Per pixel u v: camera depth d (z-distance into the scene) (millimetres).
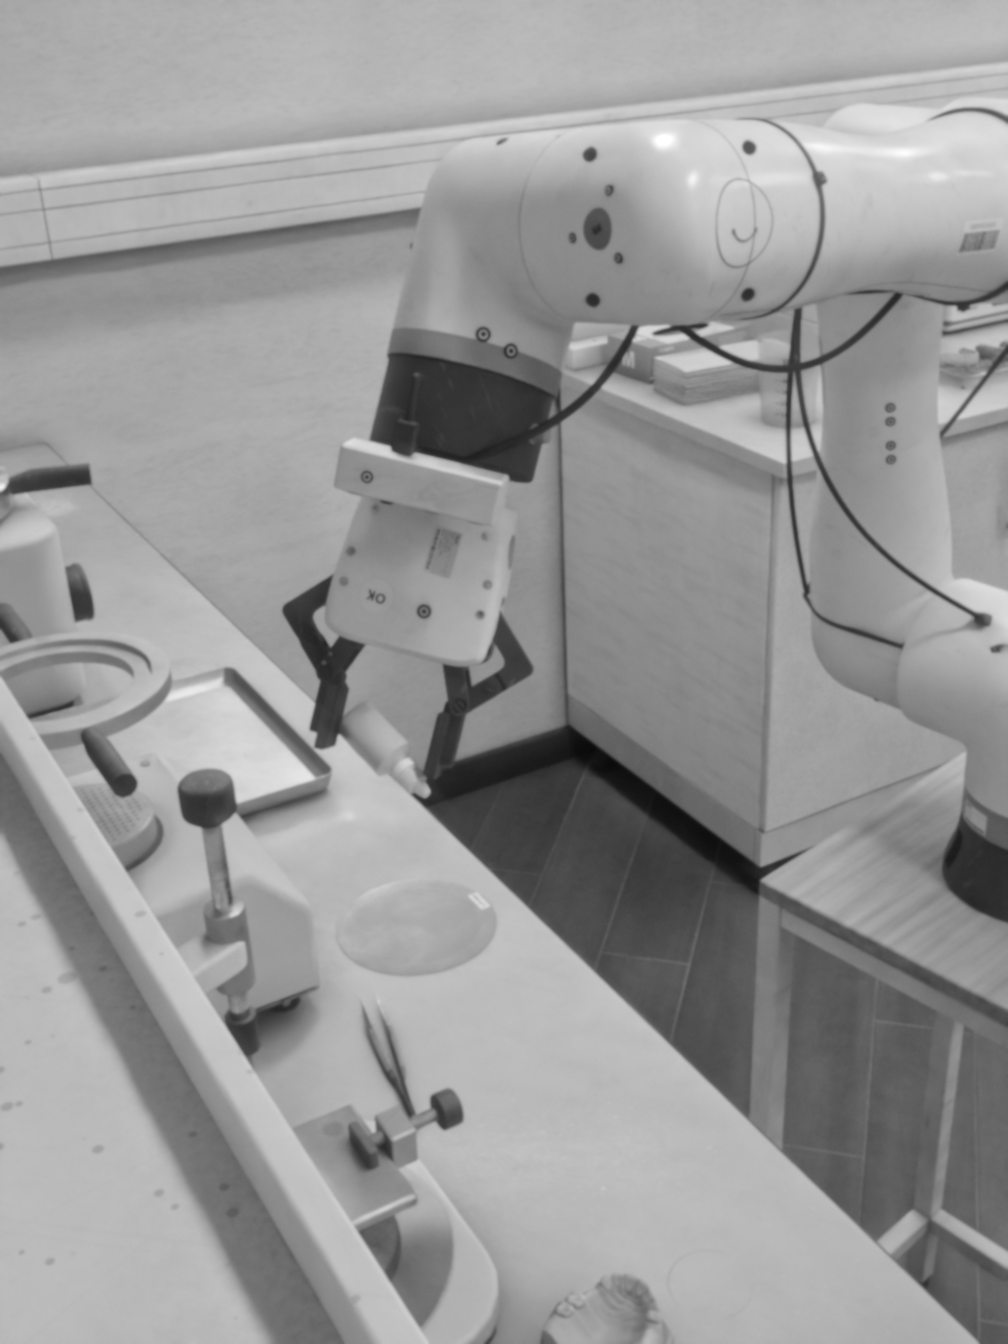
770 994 1407
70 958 270
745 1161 945
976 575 2571
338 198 2355
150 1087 240
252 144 2316
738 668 2485
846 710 2533
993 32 2964
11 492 1483
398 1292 837
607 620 2817
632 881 2710
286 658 2691
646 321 795
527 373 854
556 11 2485
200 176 2235
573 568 2878
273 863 1100
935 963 1250
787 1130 2149
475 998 1097
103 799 1081
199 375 2413
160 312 2343
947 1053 1714
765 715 2456
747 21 2675
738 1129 970
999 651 1244
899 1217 2000
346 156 2336
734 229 752
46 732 943
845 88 2763
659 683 2714
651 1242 891
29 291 2233
